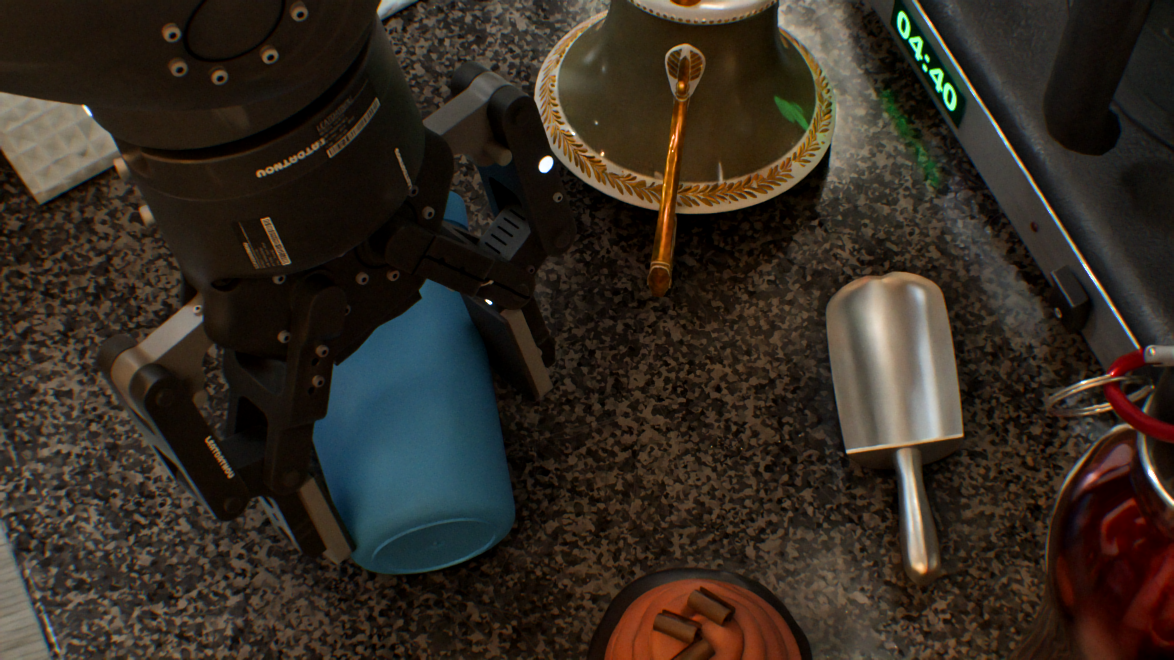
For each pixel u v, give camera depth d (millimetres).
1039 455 962
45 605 926
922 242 997
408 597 932
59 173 993
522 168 871
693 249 993
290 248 801
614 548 942
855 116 1019
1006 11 987
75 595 928
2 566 1929
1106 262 947
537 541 942
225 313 827
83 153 997
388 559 913
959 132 1003
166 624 925
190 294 836
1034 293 990
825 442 962
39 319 972
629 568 939
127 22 578
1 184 996
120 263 983
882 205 1003
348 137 788
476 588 934
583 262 989
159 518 941
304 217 794
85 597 928
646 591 893
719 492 952
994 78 976
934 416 958
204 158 778
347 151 790
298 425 860
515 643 926
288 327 843
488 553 940
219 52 598
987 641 931
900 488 939
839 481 955
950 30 987
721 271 989
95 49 580
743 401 967
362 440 900
